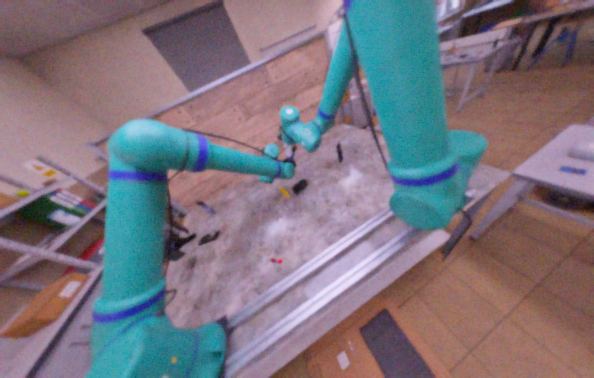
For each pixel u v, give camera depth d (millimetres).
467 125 2170
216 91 1064
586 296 856
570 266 951
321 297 534
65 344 931
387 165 468
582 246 992
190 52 2738
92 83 2454
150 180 455
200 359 450
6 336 915
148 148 354
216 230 1074
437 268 1169
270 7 2906
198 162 451
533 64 2679
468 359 845
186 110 1049
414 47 245
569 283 907
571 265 952
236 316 586
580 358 741
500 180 636
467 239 1232
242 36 2937
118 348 364
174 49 2640
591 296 850
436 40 249
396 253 567
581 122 1601
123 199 419
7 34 1718
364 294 1036
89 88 2465
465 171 415
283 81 1205
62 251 1490
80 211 1516
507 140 1761
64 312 1020
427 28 236
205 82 3022
